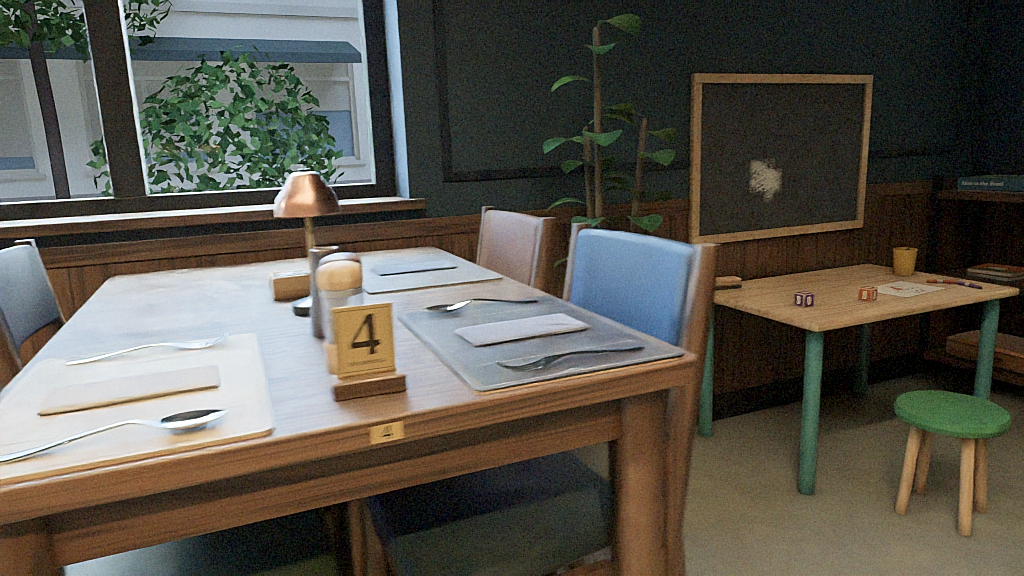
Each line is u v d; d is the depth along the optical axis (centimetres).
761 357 249.7
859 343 258.1
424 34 181.7
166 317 112.3
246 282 141.3
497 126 194.2
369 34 190.4
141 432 63.6
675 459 99.0
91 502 57.3
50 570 60.4
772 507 186.6
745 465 211.3
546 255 141.2
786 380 256.4
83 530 62.0
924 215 271.3
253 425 64.2
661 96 214.0
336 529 173.9
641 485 85.0
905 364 282.0
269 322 106.3
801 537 172.1
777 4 225.6
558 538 95.7
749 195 233.3
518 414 72.2
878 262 265.5
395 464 73.0
